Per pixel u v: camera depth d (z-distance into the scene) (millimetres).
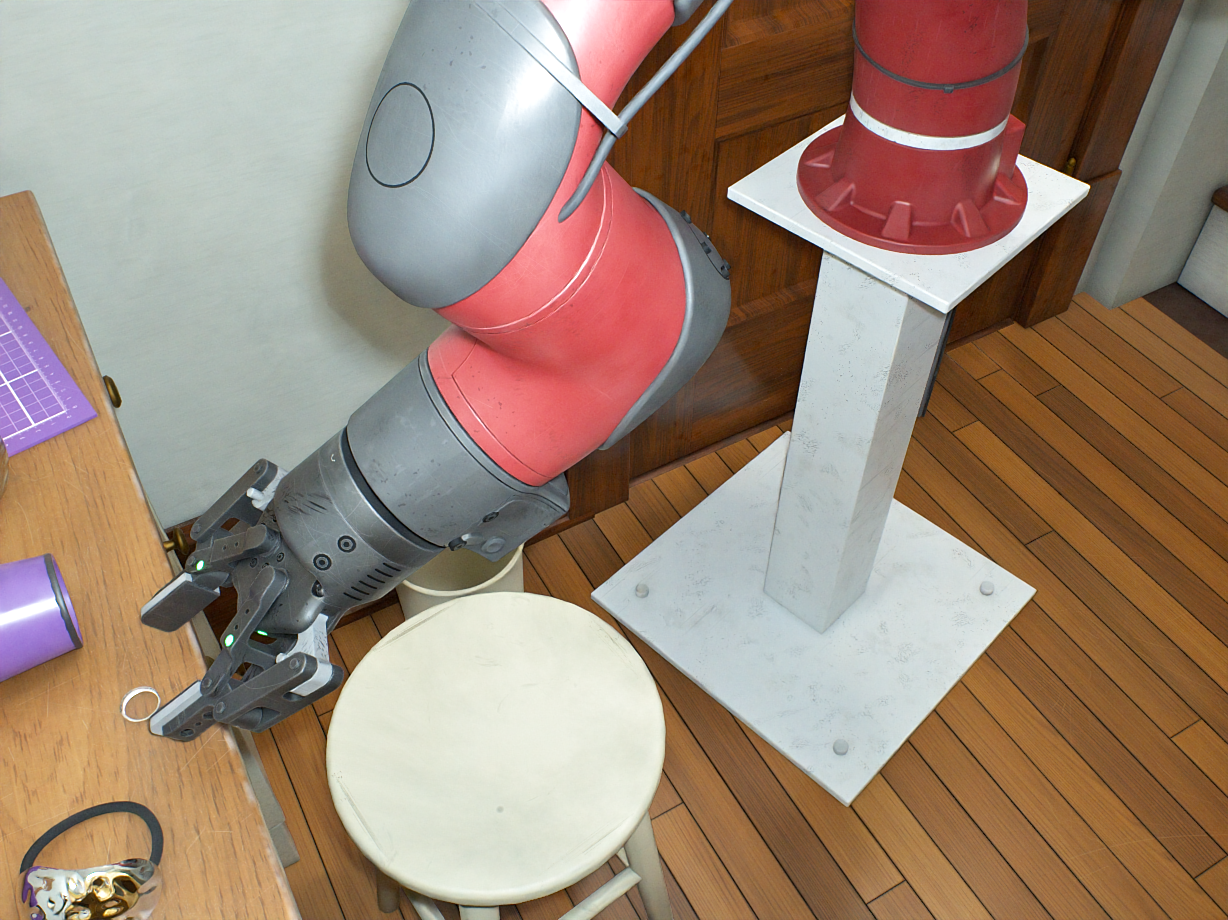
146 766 553
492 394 467
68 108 903
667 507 1628
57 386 732
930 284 935
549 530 1584
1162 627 1489
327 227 1100
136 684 585
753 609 1493
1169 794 1330
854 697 1403
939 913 1235
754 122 1298
